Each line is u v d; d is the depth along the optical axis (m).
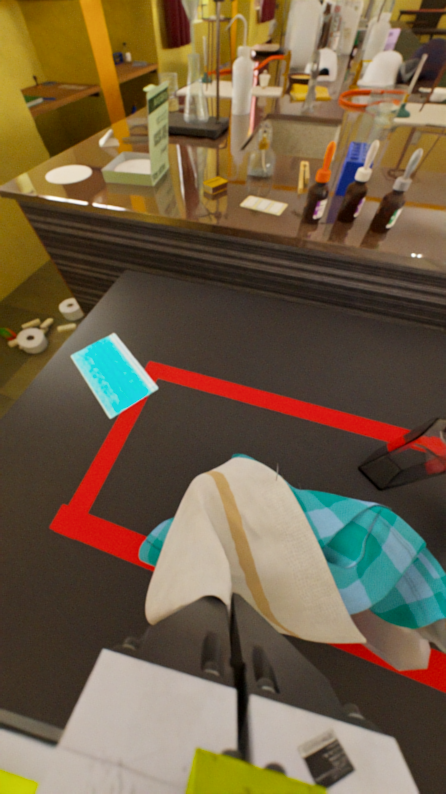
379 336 0.519
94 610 0.294
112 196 0.629
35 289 1.835
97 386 0.457
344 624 0.165
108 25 2.526
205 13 3.229
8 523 0.343
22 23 1.904
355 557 0.171
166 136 0.666
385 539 0.181
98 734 0.060
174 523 0.199
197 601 0.118
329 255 0.541
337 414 0.426
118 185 0.663
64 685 0.263
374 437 0.404
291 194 0.627
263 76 1.197
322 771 0.062
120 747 0.059
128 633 0.283
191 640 0.092
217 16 0.693
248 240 0.570
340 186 0.608
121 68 2.478
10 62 1.897
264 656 0.094
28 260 1.880
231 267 0.640
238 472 0.212
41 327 1.569
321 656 0.273
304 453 0.391
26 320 1.665
